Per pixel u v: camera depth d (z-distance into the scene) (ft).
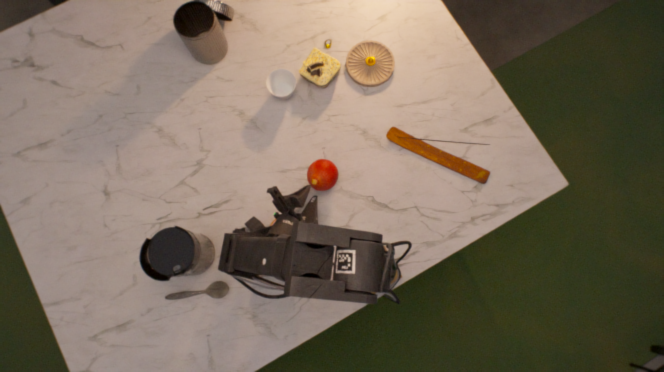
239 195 2.844
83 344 2.645
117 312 2.685
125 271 2.738
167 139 2.922
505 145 2.926
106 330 2.663
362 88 3.007
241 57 3.052
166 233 2.344
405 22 3.116
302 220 2.410
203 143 2.918
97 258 2.754
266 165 2.888
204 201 2.835
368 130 2.943
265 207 2.828
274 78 2.901
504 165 2.896
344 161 2.896
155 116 2.956
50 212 2.814
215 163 2.889
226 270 1.940
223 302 2.701
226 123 2.948
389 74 2.985
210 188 2.853
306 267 1.459
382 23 3.114
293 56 3.056
